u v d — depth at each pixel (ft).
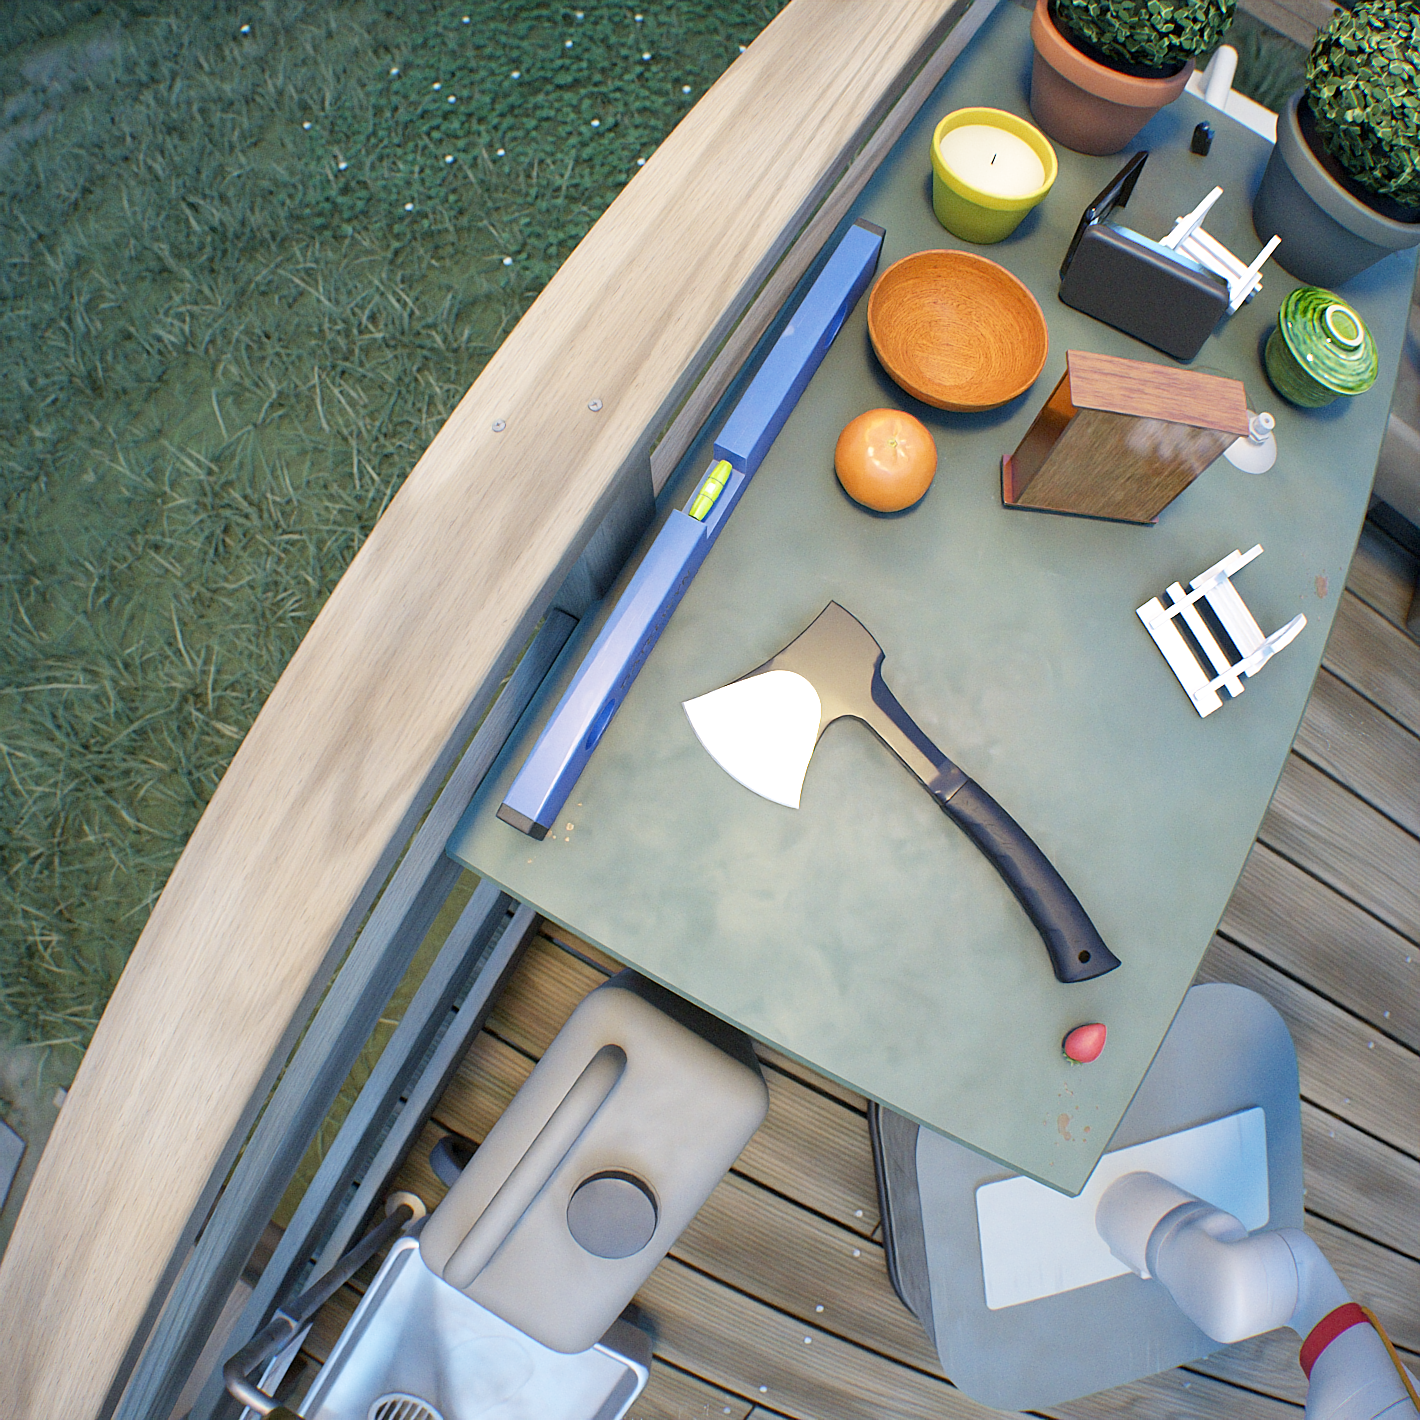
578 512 1.594
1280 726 2.064
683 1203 2.690
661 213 1.701
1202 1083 3.292
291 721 1.533
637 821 2.031
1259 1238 2.282
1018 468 2.063
